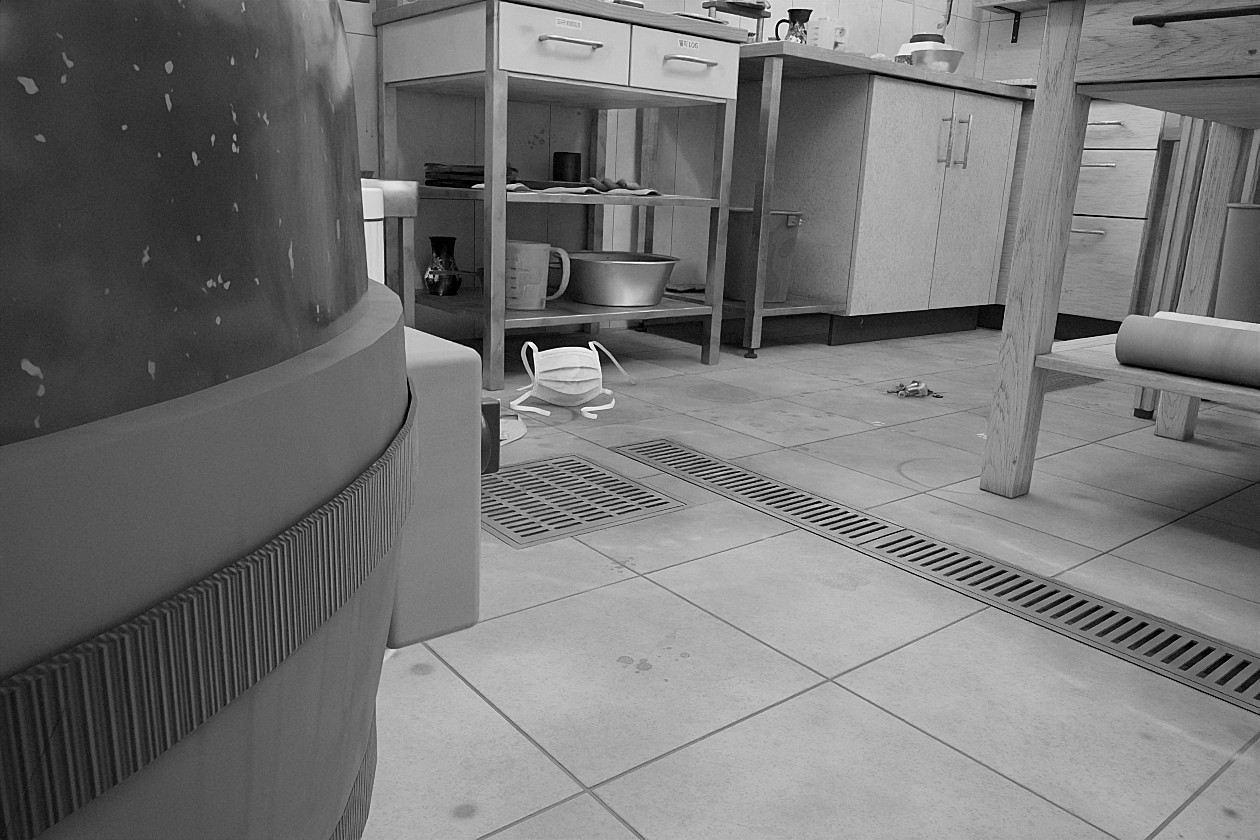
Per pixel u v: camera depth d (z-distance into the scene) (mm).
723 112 2351
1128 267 3002
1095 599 1140
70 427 124
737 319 3382
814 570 1189
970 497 1506
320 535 164
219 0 148
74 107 121
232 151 153
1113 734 851
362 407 188
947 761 799
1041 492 1549
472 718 830
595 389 2004
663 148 2998
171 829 139
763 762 786
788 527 1335
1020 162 3264
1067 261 3156
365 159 2394
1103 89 1320
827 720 853
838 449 1752
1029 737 840
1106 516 1445
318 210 187
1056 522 1408
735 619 1044
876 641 1008
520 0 1904
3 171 112
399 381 224
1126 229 2993
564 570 1153
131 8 129
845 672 943
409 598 332
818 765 785
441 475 329
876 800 743
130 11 128
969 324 3391
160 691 127
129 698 122
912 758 801
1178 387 1290
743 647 981
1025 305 1446
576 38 1974
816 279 2927
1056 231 1406
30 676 109
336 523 169
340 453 176
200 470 134
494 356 2073
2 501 106
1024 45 3781
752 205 3102
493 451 390
